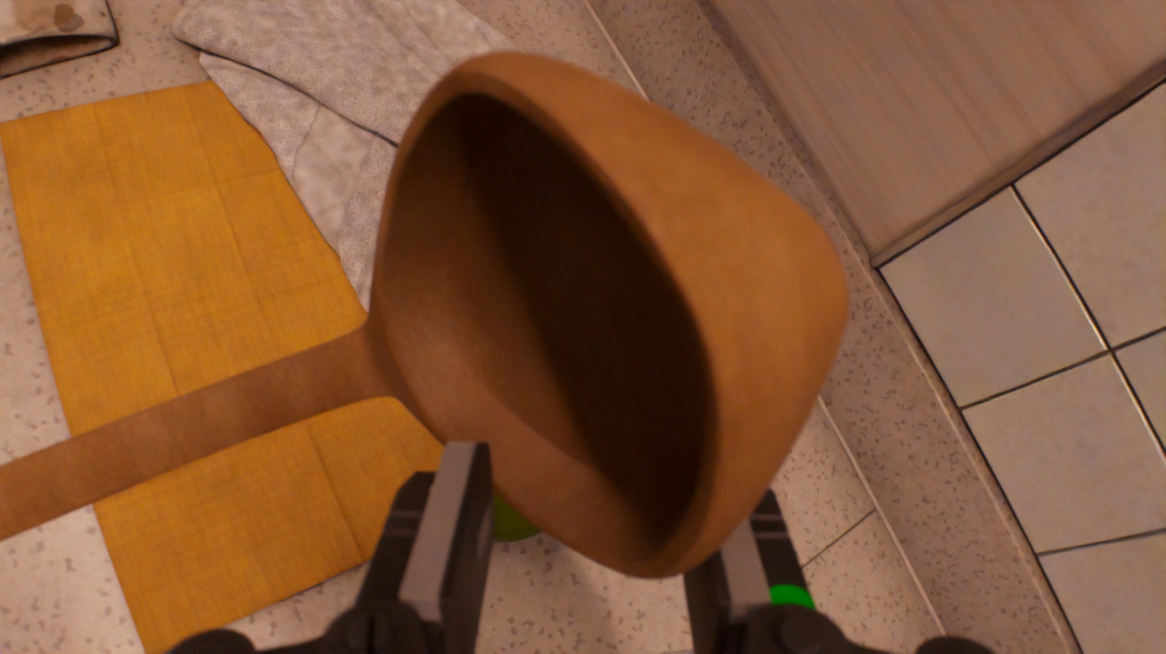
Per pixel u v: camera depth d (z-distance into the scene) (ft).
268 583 0.986
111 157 1.135
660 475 0.329
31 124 1.094
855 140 1.357
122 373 1.014
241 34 1.266
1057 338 1.108
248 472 1.037
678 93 1.654
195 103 1.241
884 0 1.205
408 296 0.418
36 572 0.869
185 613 0.922
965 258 1.213
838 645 0.243
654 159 0.202
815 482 1.483
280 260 1.193
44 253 1.028
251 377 0.480
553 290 0.357
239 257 1.164
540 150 0.313
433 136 0.324
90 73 1.189
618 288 0.311
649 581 1.243
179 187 1.167
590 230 0.312
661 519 0.312
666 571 0.279
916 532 1.454
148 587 0.915
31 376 0.965
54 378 0.967
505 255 0.376
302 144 1.240
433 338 0.432
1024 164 1.066
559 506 0.368
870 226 1.392
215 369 1.076
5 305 0.984
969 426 1.305
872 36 1.250
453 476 0.344
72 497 0.449
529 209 0.342
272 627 0.975
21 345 0.974
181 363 1.058
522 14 1.705
